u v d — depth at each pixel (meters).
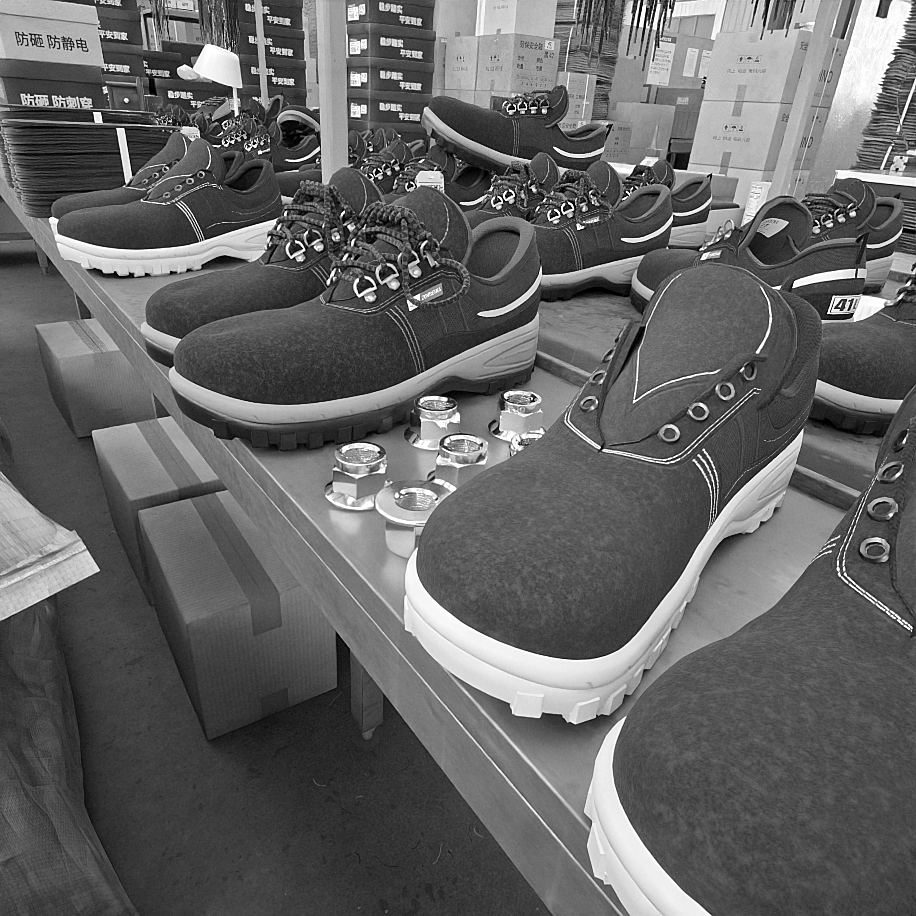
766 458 0.348
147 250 0.808
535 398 0.475
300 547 0.394
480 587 0.231
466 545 0.242
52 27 1.504
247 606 1.031
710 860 0.153
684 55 8.125
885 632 0.197
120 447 1.452
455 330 0.488
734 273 0.308
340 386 0.434
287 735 1.127
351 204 0.567
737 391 0.297
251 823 0.989
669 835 0.161
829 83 3.496
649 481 0.278
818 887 0.143
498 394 0.547
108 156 1.138
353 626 0.352
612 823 0.178
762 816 0.153
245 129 1.677
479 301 0.494
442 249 0.463
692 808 0.159
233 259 0.934
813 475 0.425
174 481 1.338
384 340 0.449
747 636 0.207
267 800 1.022
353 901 0.901
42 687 0.886
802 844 0.148
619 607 0.237
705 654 0.202
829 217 0.898
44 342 2.027
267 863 0.939
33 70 1.506
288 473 0.413
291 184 1.268
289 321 0.437
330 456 0.435
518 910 0.903
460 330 0.491
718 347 0.302
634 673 0.260
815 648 0.195
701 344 0.302
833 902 0.142
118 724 1.128
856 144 5.635
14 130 1.063
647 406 0.293
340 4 0.683
